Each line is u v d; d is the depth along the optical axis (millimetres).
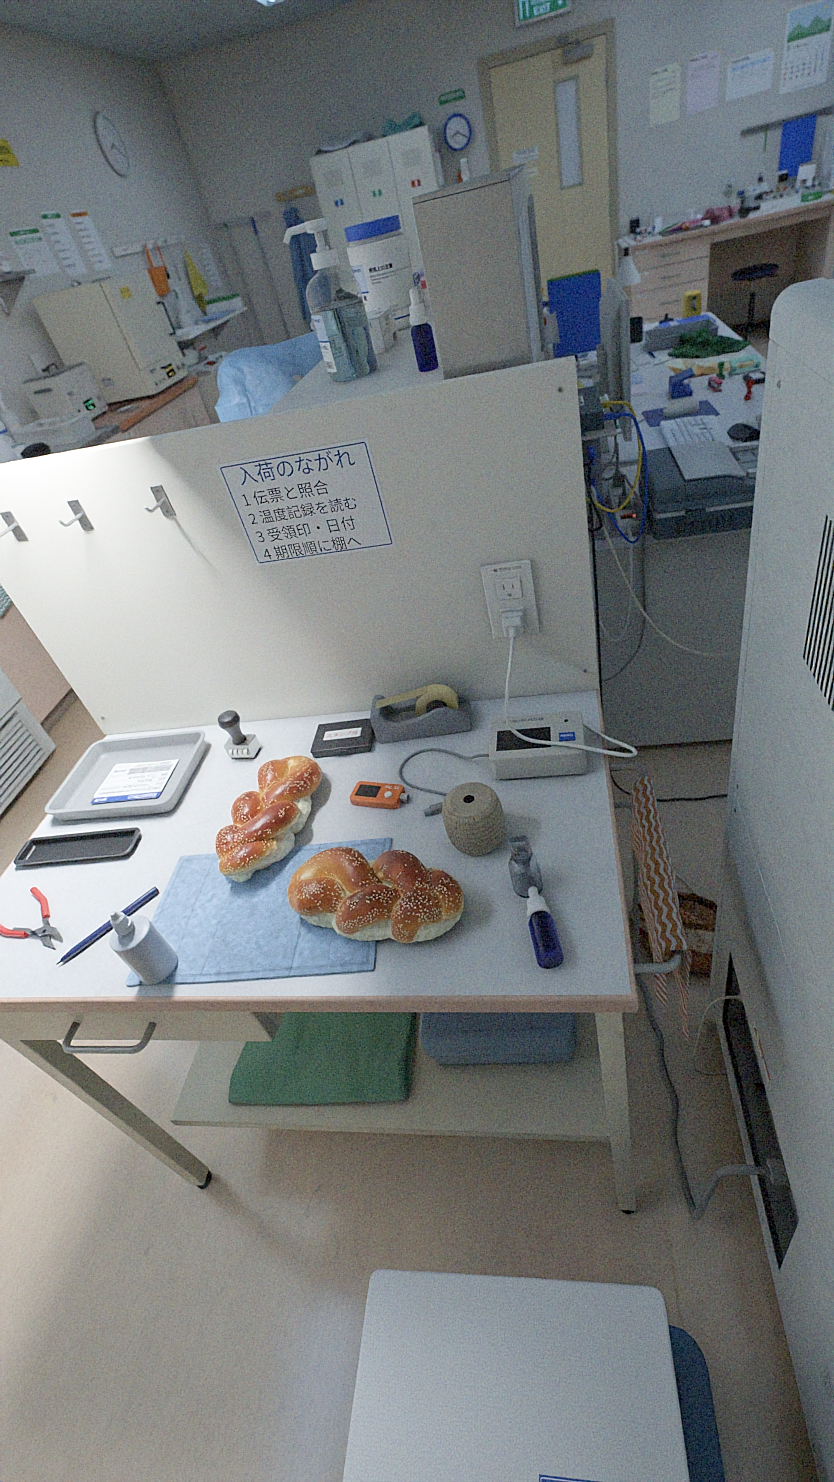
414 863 771
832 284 564
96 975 807
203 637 1053
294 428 831
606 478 1871
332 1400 1065
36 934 871
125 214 4468
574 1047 1114
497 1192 1229
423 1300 817
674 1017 1407
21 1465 1084
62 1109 1516
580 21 4660
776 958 804
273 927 806
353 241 1144
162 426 3715
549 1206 1198
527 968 705
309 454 849
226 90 5068
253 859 847
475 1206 1219
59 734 2767
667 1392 722
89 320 3504
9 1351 1200
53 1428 1110
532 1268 1137
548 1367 753
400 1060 1205
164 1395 1111
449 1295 816
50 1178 1407
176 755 1122
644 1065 1346
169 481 892
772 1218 1046
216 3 4086
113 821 1024
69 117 4036
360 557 936
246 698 1126
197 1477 1033
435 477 853
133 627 1054
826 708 564
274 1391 1087
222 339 5614
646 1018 1417
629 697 1898
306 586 975
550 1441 712
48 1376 1162
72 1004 790
